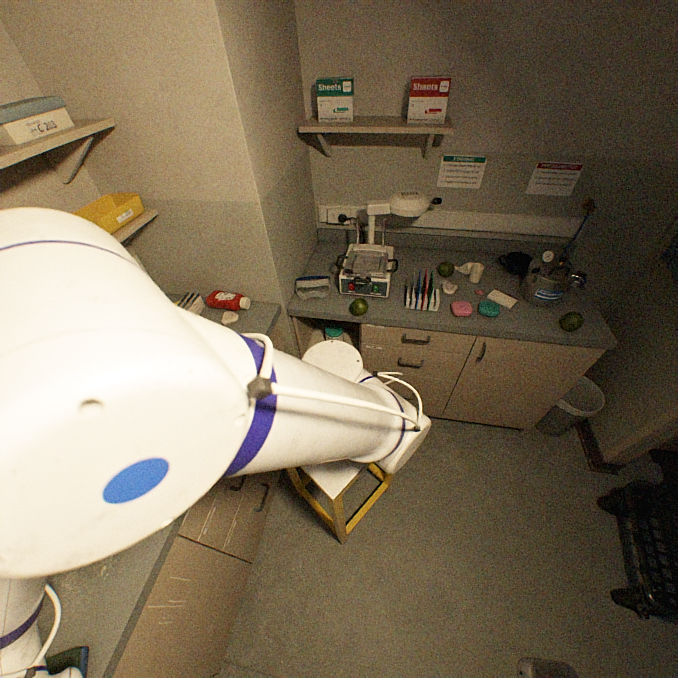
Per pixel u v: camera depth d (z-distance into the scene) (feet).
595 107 3.379
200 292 4.176
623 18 2.813
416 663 3.638
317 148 4.306
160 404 0.416
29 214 0.685
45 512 0.370
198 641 2.867
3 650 1.146
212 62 2.223
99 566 2.082
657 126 3.375
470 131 3.812
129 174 3.039
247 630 3.911
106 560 2.108
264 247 3.420
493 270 4.609
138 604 1.959
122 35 2.177
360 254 4.302
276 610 4.051
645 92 3.183
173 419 0.448
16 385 0.324
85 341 0.384
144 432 0.421
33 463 0.328
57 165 2.729
